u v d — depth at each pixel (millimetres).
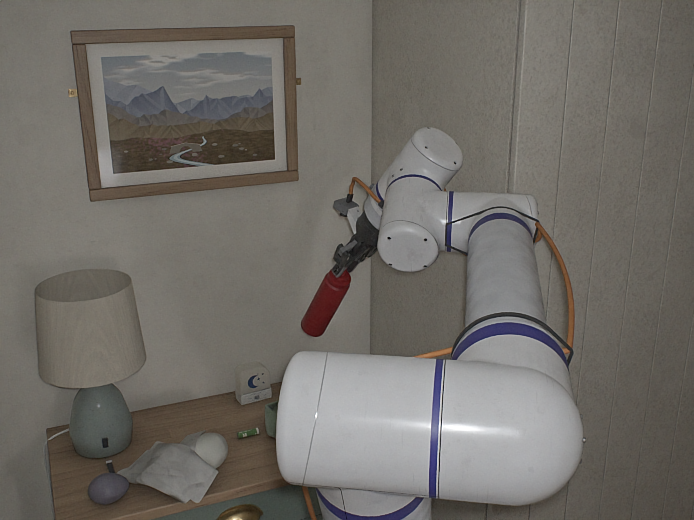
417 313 1785
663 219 1532
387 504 776
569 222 1442
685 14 1400
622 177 1459
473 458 698
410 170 1315
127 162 1681
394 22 1701
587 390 1595
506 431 694
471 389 717
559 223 1433
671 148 1484
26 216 1641
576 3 1305
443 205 1245
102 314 1541
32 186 1628
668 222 1540
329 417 718
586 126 1390
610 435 1663
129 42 1600
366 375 737
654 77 1416
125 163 1680
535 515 1648
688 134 1490
